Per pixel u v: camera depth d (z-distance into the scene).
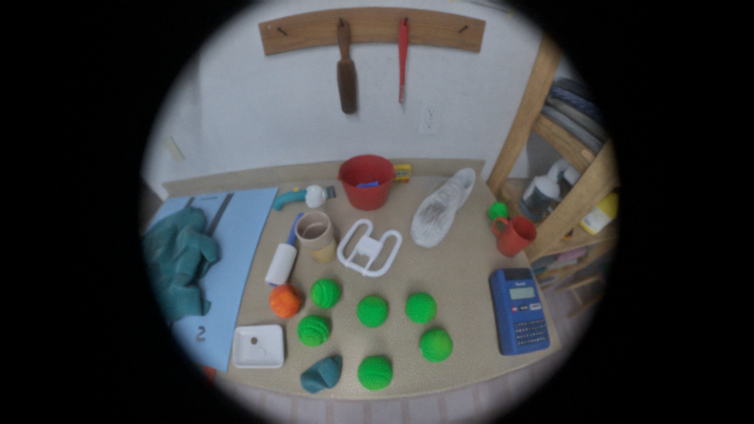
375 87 0.451
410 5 0.293
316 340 0.286
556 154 0.617
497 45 0.348
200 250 0.385
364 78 0.430
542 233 0.433
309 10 0.287
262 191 0.616
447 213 0.443
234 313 0.340
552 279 0.979
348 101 0.426
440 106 0.490
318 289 0.342
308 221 0.414
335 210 0.565
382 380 0.238
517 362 0.273
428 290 0.402
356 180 0.622
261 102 0.443
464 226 0.522
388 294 0.398
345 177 0.570
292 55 0.363
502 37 0.329
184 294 0.316
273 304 0.315
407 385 0.270
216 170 0.599
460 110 0.504
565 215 0.353
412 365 0.296
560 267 0.717
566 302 1.052
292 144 0.564
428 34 0.334
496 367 0.274
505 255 0.445
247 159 0.584
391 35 0.337
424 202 0.483
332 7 0.288
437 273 0.429
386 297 0.394
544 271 0.663
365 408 0.743
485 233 0.504
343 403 0.758
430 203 0.462
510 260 0.441
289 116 0.490
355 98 0.438
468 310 0.365
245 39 0.306
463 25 0.310
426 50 0.376
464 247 0.475
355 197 0.513
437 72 0.420
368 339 0.332
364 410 0.735
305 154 0.598
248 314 0.347
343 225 0.527
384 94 0.467
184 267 0.337
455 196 0.471
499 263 0.438
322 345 0.320
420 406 0.744
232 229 0.502
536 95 0.392
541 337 0.257
